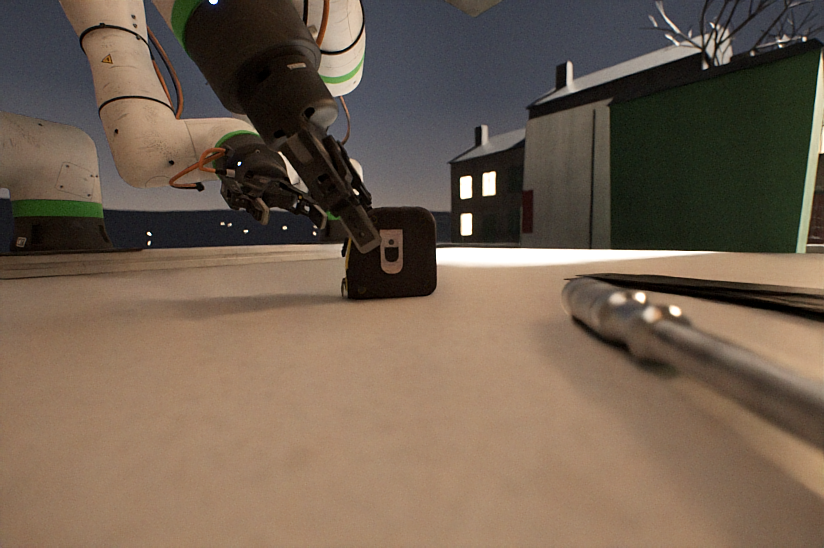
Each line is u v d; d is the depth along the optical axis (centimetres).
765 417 8.6
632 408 11.2
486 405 11.7
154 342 20.0
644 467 8.4
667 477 8.0
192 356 17.4
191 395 13.0
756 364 9.2
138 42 58.4
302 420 11.0
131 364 16.4
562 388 12.9
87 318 26.8
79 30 55.6
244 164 52.5
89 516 7.2
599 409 11.2
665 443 9.3
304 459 9.0
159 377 14.7
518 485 7.9
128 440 10.0
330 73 62.3
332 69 60.8
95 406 12.2
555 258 80.4
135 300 34.8
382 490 7.9
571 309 21.5
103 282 52.0
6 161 60.0
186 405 12.2
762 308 24.9
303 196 51.8
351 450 9.4
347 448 9.5
